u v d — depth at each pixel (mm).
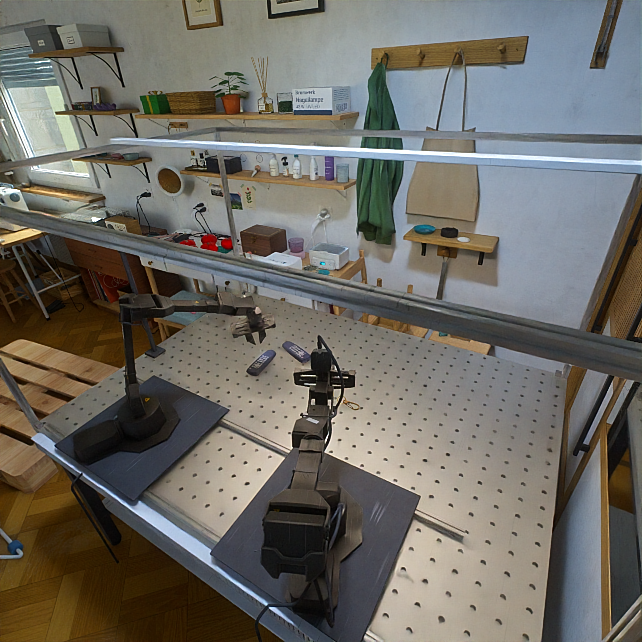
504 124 1646
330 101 1779
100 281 3305
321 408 862
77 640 1415
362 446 1186
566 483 1638
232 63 2144
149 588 1551
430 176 1840
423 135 1255
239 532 950
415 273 2193
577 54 1430
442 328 322
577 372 1967
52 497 1915
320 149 938
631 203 1069
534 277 1881
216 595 1520
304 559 573
